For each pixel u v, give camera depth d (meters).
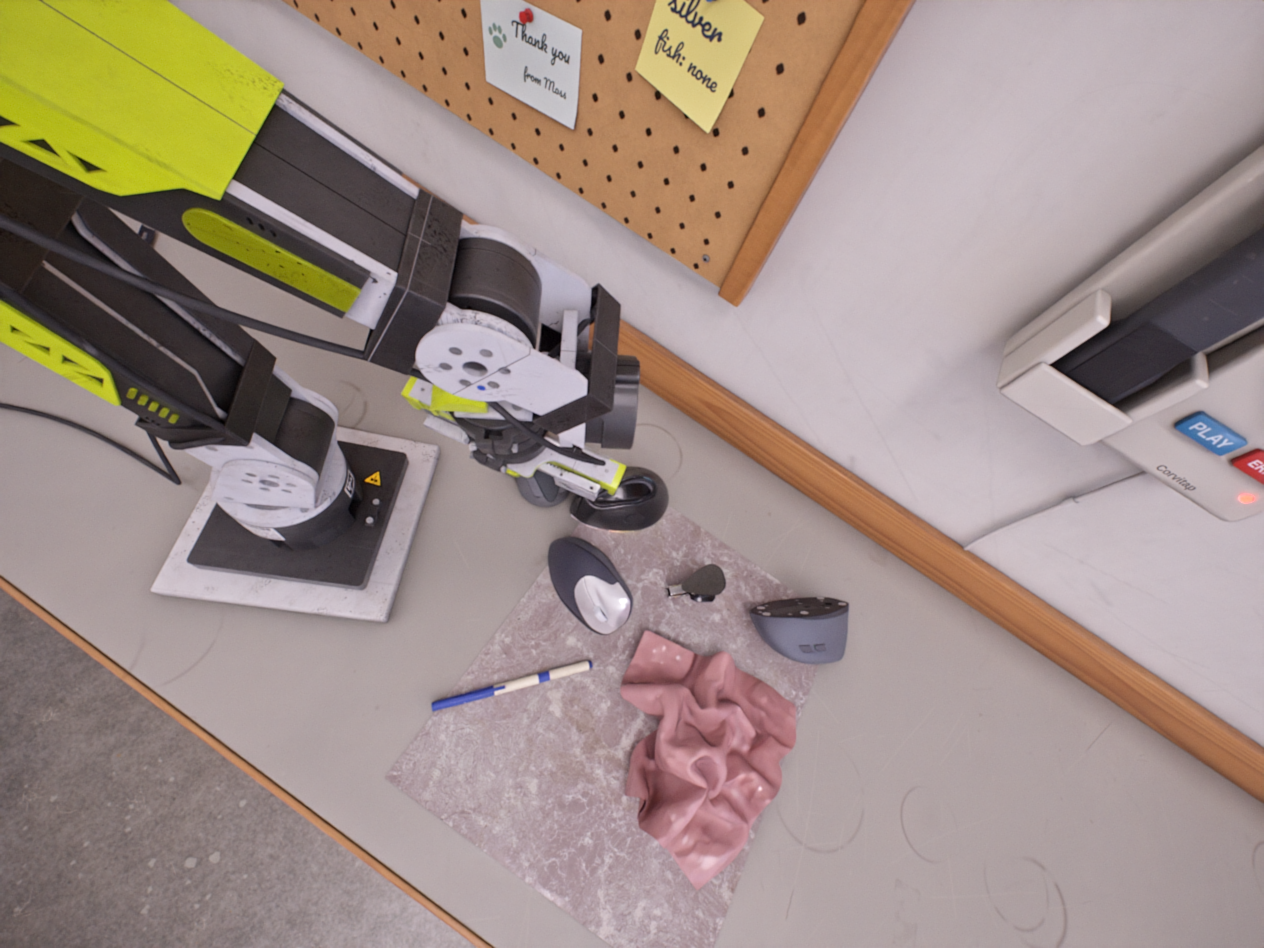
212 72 0.176
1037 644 0.628
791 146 0.370
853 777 0.513
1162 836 0.570
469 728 0.448
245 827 1.043
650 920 0.420
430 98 0.534
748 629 0.554
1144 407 0.332
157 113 0.159
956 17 0.297
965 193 0.354
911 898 0.478
